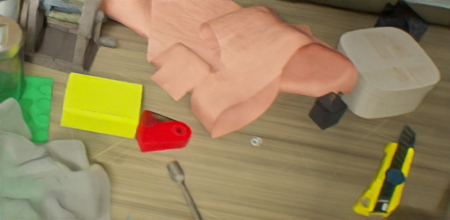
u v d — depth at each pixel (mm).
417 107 980
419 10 1094
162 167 878
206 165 885
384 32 988
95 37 952
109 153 885
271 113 951
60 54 985
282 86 961
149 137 884
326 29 1073
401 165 899
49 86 946
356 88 947
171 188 858
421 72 940
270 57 899
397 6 1034
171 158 888
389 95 922
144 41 1024
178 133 892
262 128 932
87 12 902
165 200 846
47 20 1015
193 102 913
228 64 923
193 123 929
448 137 948
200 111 904
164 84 945
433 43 1071
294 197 863
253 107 938
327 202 862
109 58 996
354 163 906
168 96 957
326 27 1076
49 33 1011
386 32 988
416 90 925
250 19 944
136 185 857
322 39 1057
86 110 883
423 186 890
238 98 895
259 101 937
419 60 955
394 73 935
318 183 880
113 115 881
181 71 927
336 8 1108
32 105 922
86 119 886
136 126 880
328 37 1061
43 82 950
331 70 941
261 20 934
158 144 883
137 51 1009
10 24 864
